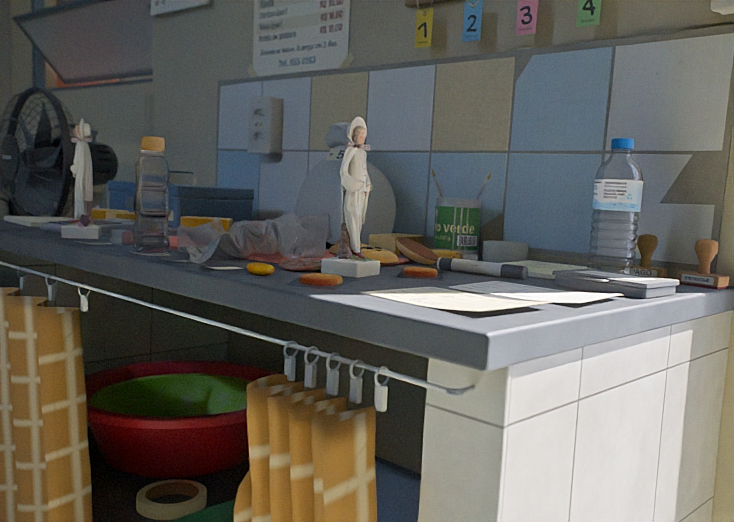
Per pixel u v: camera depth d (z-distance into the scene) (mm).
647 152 999
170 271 807
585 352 648
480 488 576
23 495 1097
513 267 872
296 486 615
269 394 652
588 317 632
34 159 1552
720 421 950
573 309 657
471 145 1196
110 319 1472
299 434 608
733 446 945
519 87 1131
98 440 1248
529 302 650
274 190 1550
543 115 1103
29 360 1065
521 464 587
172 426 1149
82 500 1008
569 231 1081
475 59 1185
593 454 684
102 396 1320
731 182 933
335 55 1408
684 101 963
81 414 993
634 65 1006
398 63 1298
